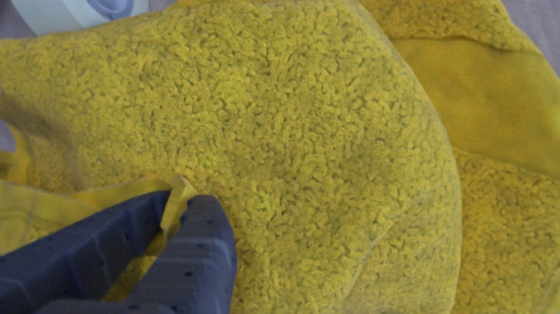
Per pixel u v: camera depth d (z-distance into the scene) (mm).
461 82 127
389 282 118
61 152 143
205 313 64
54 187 156
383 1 137
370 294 120
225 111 112
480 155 130
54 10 129
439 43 127
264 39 106
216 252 80
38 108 126
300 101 107
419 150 102
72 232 91
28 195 127
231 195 116
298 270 105
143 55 113
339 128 105
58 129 128
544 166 120
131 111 115
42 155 156
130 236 103
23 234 126
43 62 118
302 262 105
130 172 123
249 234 112
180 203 106
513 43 115
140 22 116
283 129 109
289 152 109
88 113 117
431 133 106
